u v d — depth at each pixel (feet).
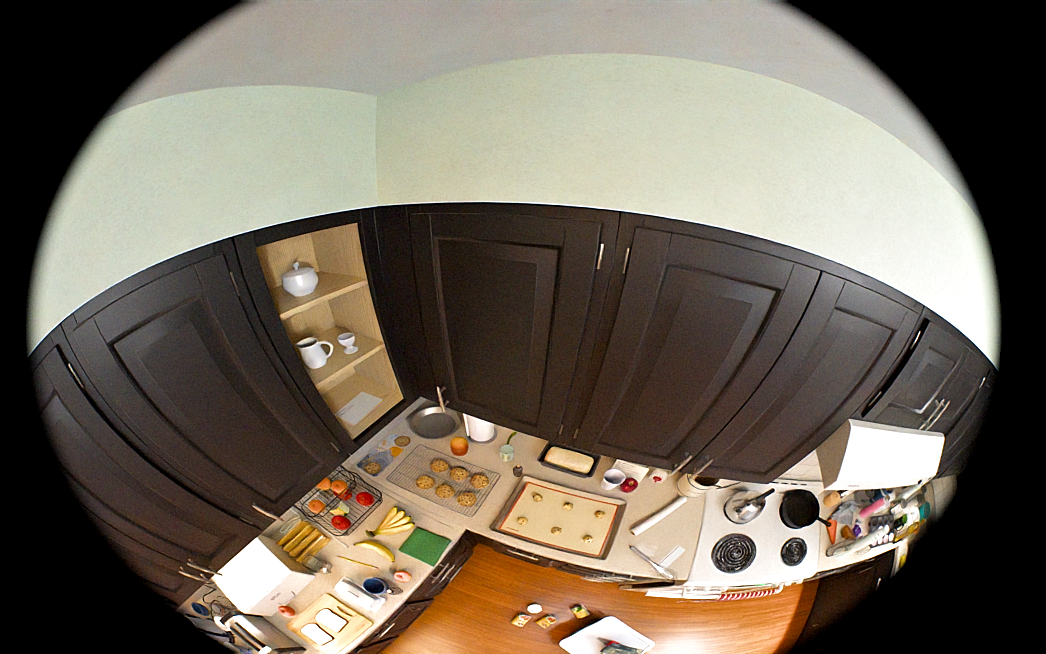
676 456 2.042
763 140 0.692
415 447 4.031
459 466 3.757
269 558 1.408
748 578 1.451
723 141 0.793
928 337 0.529
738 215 0.962
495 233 1.648
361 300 2.476
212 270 0.965
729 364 1.474
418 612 2.315
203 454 0.959
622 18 0.360
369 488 3.214
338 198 1.440
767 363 1.332
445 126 1.242
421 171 1.471
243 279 1.200
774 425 1.492
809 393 1.260
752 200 0.891
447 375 2.640
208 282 0.962
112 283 0.387
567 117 1.011
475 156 1.302
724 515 2.613
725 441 1.748
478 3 0.320
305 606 1.126
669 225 1.277
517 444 4.197
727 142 0.787
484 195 1.423
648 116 0.868
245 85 0.470
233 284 1.109
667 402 1.804
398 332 2.626
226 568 0.935
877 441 0.911
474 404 2.781
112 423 0.390
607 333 1.787
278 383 1.516
